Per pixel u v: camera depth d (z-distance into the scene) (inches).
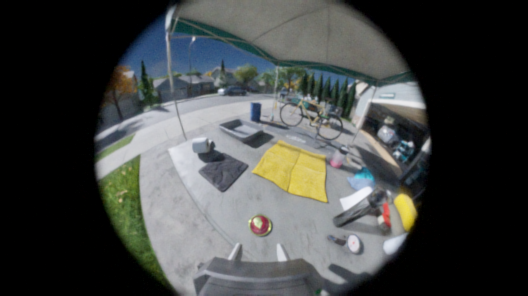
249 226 7.75
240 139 20.43
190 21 17.45
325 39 38.56
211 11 16.51
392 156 85.72
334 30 27.84
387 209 6.10
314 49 53.97
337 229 7.10
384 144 132.34
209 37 30.77
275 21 30.56
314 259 4.98
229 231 7.17
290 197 11.02
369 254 3.49
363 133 164.39
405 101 40.88
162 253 12.14
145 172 35.94
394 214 5.88
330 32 30.83
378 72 34.90
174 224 22.16
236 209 9.24
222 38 35.39
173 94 33.00
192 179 11.47
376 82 45.52
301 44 54.27
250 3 16.82
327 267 4.05
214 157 15.91
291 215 9.06
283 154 18.15
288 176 13.72
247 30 36.91
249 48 55.54
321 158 18.06
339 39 32.55
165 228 19.51
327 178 13.80
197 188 10.51
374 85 48.31
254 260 5.22
